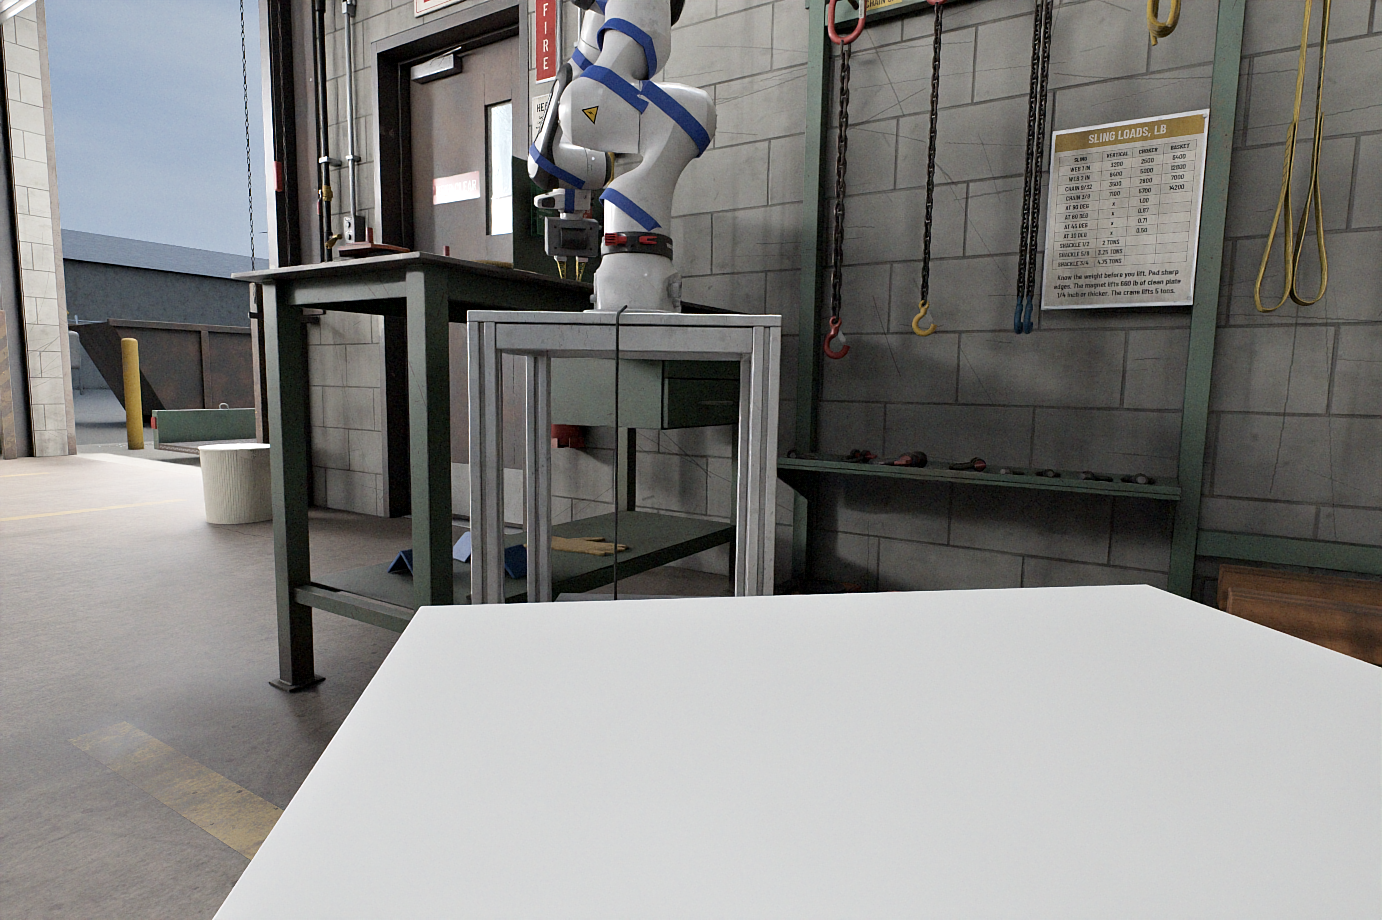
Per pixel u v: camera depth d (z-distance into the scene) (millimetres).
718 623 371
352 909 167
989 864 187
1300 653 343
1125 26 1821
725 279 2460
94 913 910
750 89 2357
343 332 3571
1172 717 273
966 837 198
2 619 1980
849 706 278
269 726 1402
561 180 1617
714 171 2448
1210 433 1798
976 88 2009
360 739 246
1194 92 1760
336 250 3548
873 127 2163
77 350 6233
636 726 258
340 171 3482
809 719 266
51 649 1772
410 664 311
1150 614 399
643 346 1072
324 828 197
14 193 5525
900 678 305
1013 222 1989
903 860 188
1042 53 1796
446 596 1339
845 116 2065
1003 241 2005
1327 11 1490
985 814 209
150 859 1012
